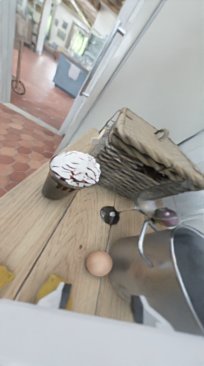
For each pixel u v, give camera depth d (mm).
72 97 3741
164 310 137
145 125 465
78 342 77
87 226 274
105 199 363
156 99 587
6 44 1198
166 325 101
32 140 1474
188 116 614
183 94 550
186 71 492
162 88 550
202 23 398
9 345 71
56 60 7792
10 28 1125
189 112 599
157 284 146
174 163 260
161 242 177
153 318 108
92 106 688
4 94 1591
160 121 661
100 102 653
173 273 136
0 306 95
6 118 1501
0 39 1137
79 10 5599
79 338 79
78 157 173
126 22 903
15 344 72
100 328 87
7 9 1019
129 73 535
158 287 144
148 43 456
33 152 1347
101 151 289
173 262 140
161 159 237
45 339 76
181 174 257
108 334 83
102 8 4378
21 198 242
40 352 70
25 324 84
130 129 264
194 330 113
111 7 3810
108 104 652
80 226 265
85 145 528
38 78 3272
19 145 1311
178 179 279
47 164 339
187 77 505
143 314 116
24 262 182
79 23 7176
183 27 412
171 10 392
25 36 5000
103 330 85
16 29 4891
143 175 310
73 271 205
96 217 303
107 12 4422
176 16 399
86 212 298
